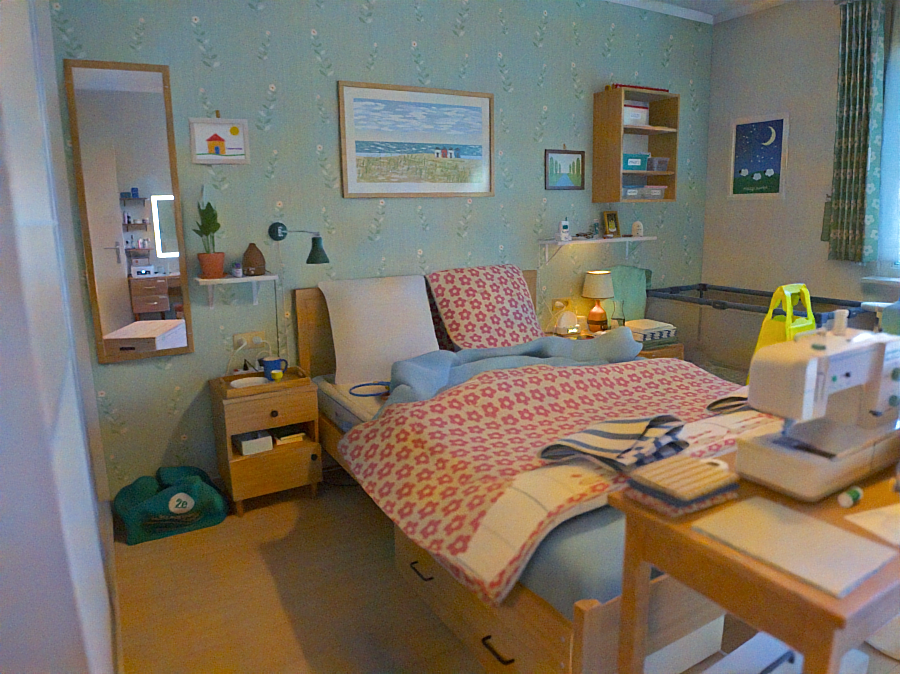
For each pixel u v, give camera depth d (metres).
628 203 3.996
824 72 3.531
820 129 3.597
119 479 2.722
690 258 4.382
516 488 1.504
